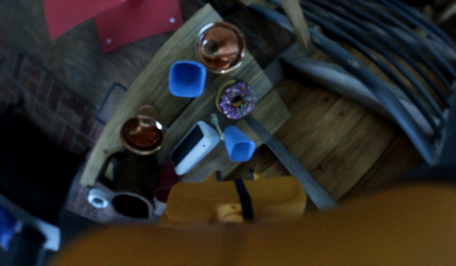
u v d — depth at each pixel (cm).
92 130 76.2
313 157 57.5
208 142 37.4
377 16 55.0
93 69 59.8
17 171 28.4
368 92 42.5
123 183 26.7
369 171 39.1
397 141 35.0
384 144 38.5
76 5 17.4
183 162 39.1
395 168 32.4
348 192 42.0
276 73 92.3
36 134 57.4
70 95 59.9
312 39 27.0
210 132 39.5
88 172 37.6
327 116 61.8
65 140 70.5
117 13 49.2
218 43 30.3
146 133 33.7
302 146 63.6
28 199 28.7
